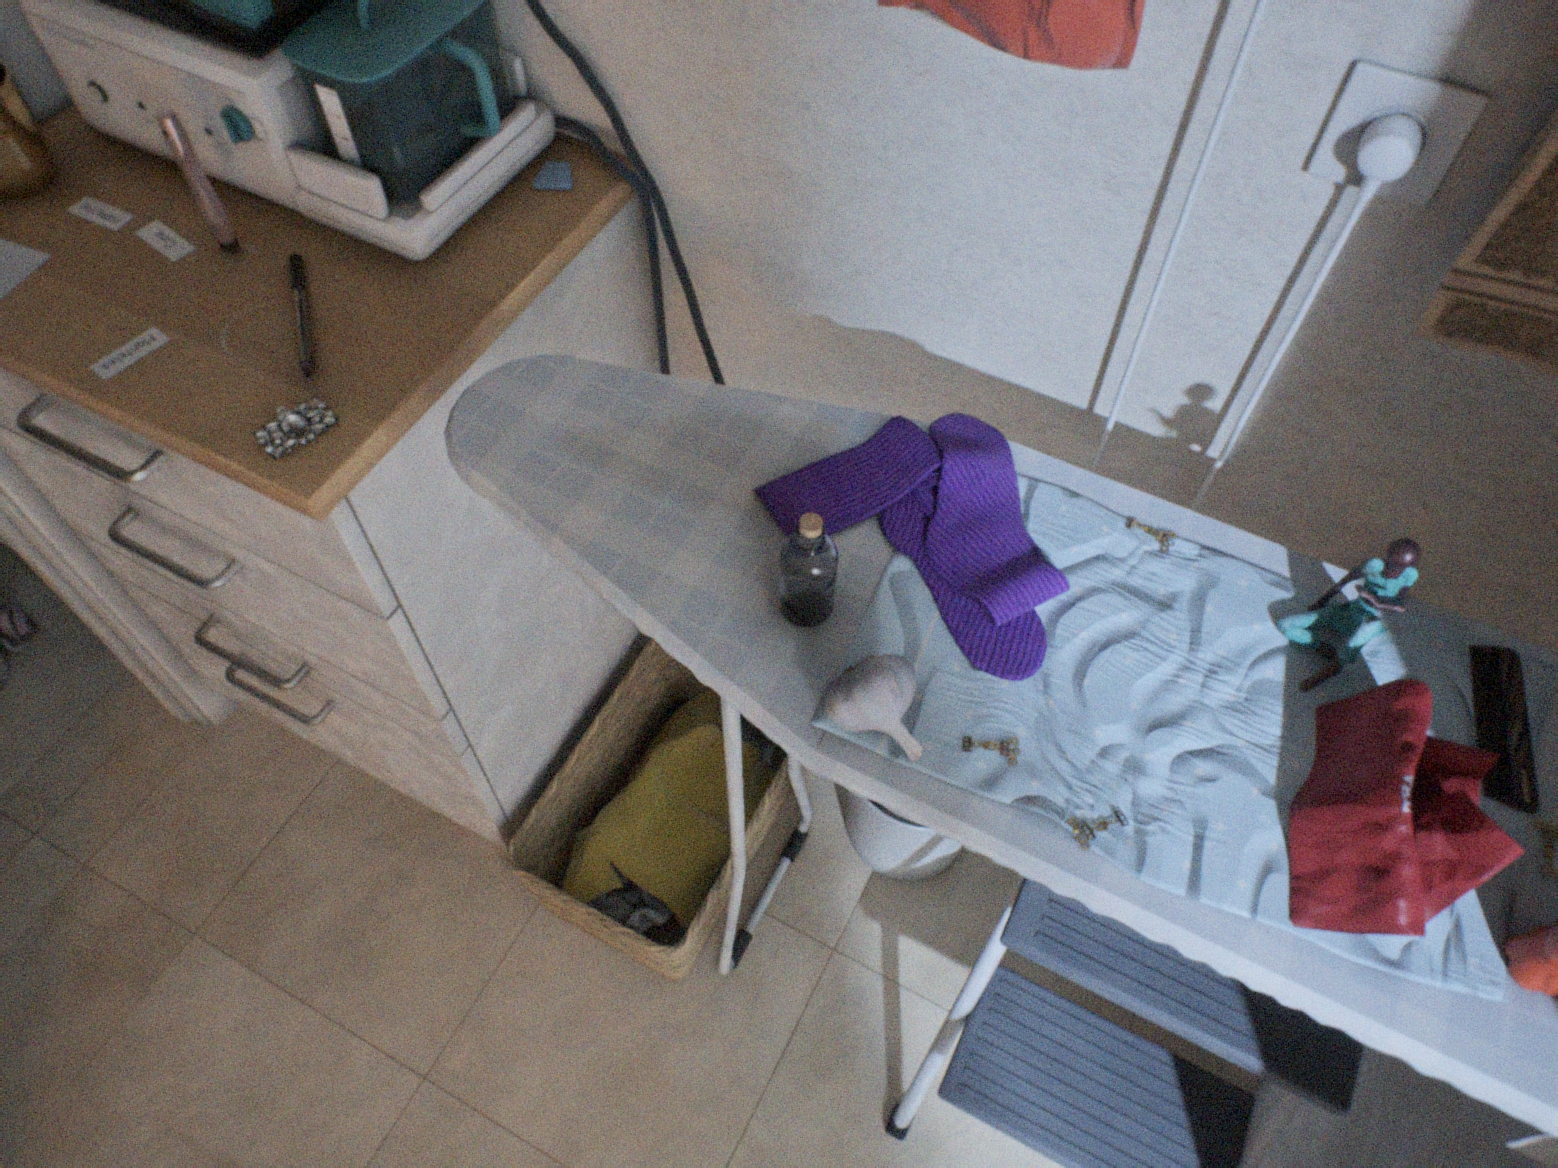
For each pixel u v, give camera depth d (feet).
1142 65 2.605
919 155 3.079
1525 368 2.711
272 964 5.026
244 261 3.279
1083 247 3.049
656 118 3.430
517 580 3.988
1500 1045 2.104
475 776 4.340
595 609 4.729
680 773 5.224
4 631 5.837
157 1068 4.776
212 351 3.071
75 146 3.573
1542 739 2.466
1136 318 3.140
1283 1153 4.177
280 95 3.051
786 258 3.610
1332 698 2.514
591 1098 4.736
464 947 5.081
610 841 4.894
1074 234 3.032
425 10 3.039
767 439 2.923
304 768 5.561
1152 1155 3.916
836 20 2.893
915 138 3.044
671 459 2.879
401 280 3.244
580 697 4.974
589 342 3.769
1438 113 2.359
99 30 3.135
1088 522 2.782
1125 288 3.083
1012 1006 4.191
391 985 4.983
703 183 3.538
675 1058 4.830
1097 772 2.403
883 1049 4.863
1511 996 2.155
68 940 5.072
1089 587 2.673
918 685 2.516
